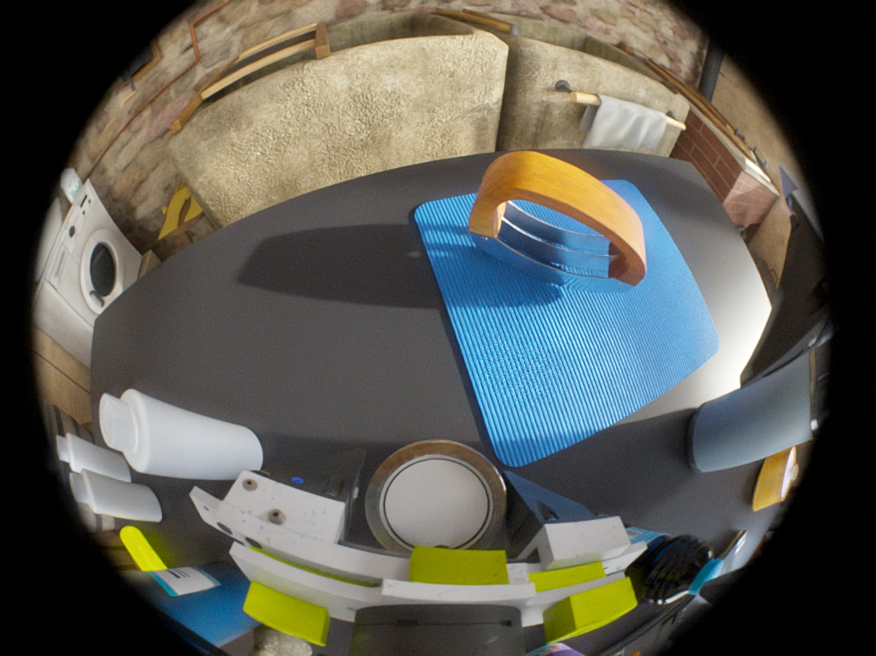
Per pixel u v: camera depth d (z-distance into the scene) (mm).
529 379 251
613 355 256
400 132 525
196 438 143
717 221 342
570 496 214
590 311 273
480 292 281
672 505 195
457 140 578
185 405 242
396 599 58
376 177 345
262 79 326
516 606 62
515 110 546
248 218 330
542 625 157
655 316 270
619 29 563
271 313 280
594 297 278
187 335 272
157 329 276
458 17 476
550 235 291
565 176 202
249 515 76
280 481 101
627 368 251
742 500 160
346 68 358
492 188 210
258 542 68
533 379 250
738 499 165
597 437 232
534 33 668
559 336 264
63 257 235
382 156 569
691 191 365
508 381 250
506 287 282
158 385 249
